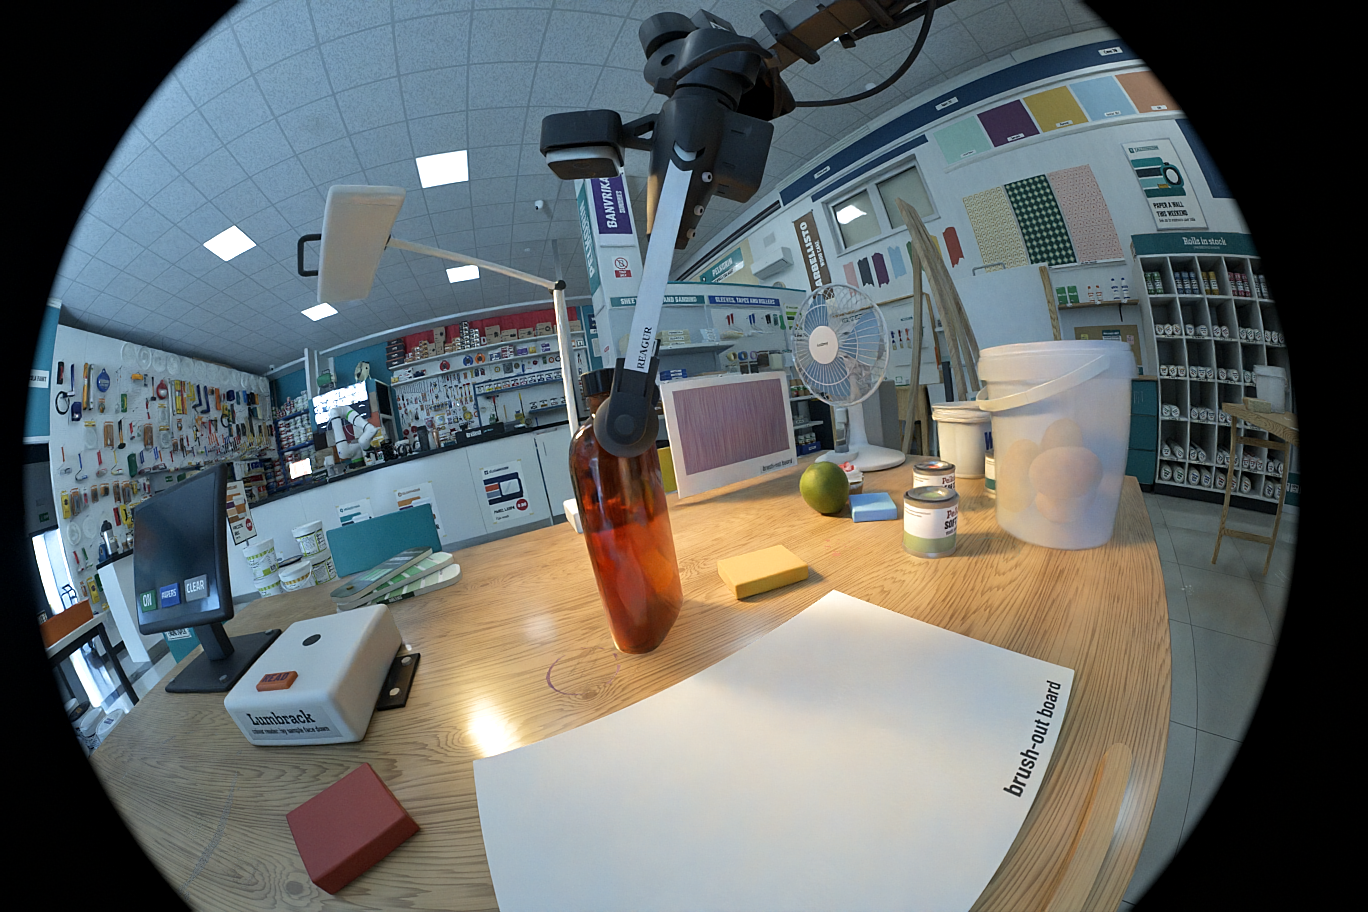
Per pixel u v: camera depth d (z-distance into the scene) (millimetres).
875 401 787
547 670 244
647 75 136
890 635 200
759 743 148
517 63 1438
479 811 113
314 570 1534
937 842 61
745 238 5224
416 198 2806
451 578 438
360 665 190
